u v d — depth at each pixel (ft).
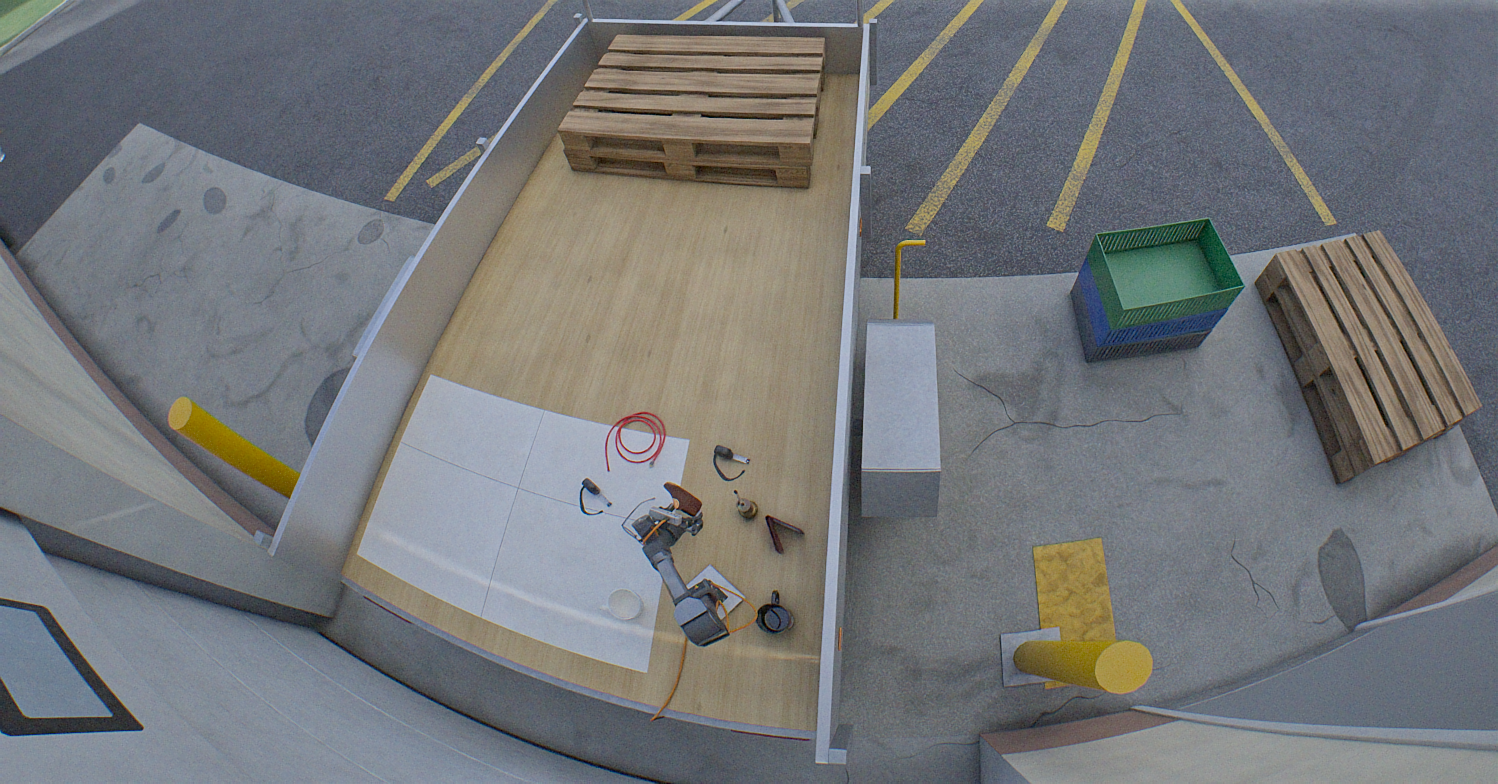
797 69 9.226
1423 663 1.252
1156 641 3.733
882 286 8.809
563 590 3.231
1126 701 3.102
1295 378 6.596
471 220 6.520
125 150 8.151
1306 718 1.348
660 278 6.732
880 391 5.304
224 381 4.727
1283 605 3.652
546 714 2.624
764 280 6.820
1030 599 4.523
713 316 6.312
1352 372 5.698
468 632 2.506
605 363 5.595
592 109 8.314
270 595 1.955
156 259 5.973
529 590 3.128
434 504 3.605
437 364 5.111
